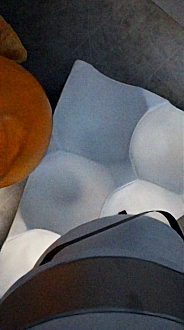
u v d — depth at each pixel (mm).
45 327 63
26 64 210
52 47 212
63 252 118
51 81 215
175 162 227
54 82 215
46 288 76
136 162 214
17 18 205
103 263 80
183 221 250
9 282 212
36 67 212
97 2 212
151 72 226
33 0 205
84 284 72
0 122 143
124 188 218
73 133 212
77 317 63
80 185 224
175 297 71
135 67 224
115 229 120
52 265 85
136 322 61
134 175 196
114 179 194
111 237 114
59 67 214
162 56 226
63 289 73
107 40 217
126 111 208
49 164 207
